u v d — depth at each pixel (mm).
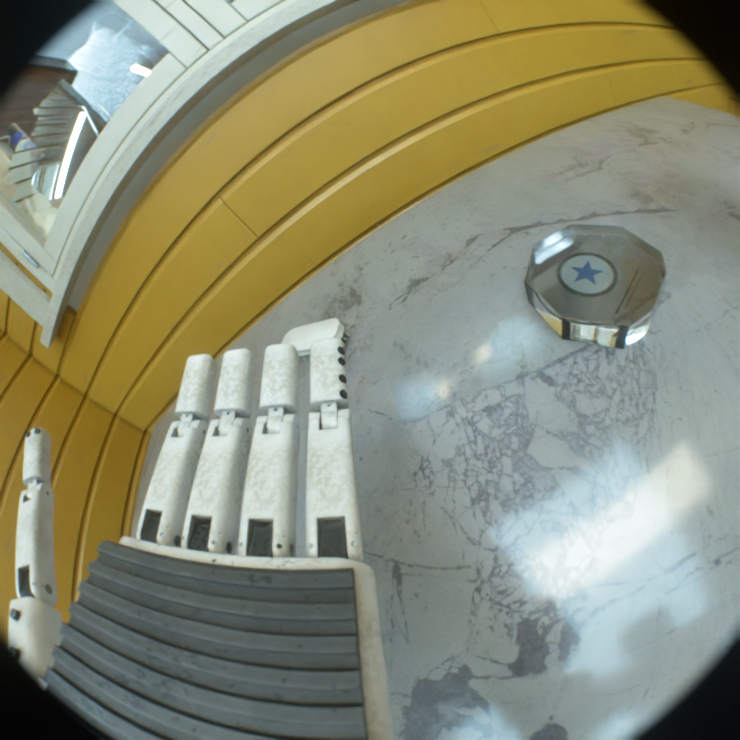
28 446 59
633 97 294
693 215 125
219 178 394
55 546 301
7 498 232
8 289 291
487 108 379
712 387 85
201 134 326
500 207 300
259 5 172
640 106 246
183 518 71
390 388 243
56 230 311
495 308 224
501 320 214
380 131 401
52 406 479
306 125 374
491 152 451
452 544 144
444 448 185
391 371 253
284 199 458
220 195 423
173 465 79
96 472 544
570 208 231
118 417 709
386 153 438
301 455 257
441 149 440
